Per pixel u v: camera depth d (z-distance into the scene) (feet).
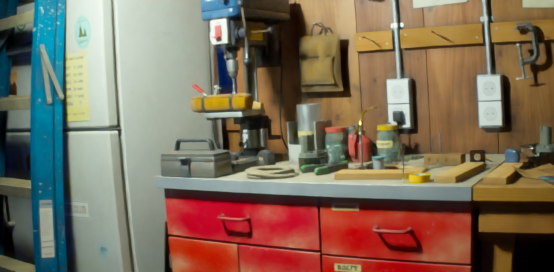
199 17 8.322
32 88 6.648
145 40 7.419
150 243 7.421
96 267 7.231
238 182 6.269
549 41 6.476
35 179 6.529
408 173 5.627
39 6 6.690
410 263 5.441
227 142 8.973
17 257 8.204
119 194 7.005
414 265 5.420
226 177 6.526
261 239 6.282
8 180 7.118
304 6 8.116
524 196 4.765
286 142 8.449
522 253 6.696
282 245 6.154
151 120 7.501
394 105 7.442
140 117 7.336
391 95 7.451
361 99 7.810
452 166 6.223
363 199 5.642
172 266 6.982
